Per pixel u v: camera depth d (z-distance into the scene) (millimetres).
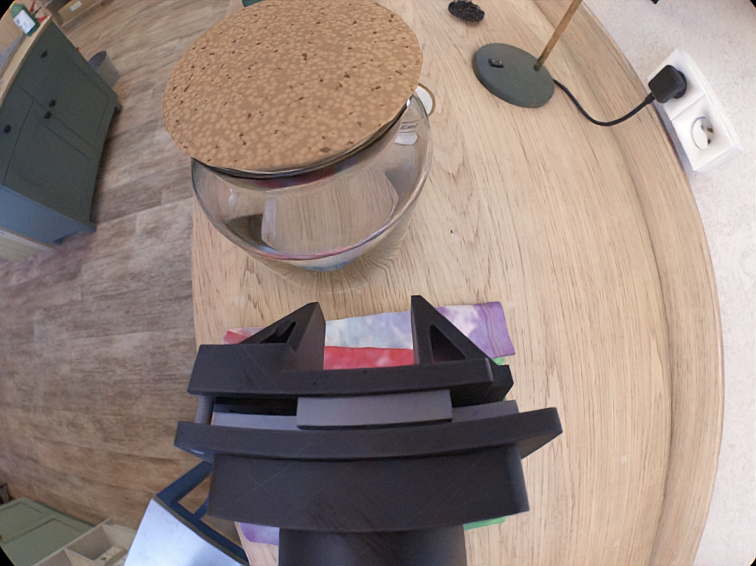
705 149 201
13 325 1081
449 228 322
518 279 317
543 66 356
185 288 1198
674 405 295
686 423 267
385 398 79
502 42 379
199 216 311
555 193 337
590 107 368
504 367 105
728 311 222
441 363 82
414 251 316
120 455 1044
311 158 100
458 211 325
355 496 63
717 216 226
